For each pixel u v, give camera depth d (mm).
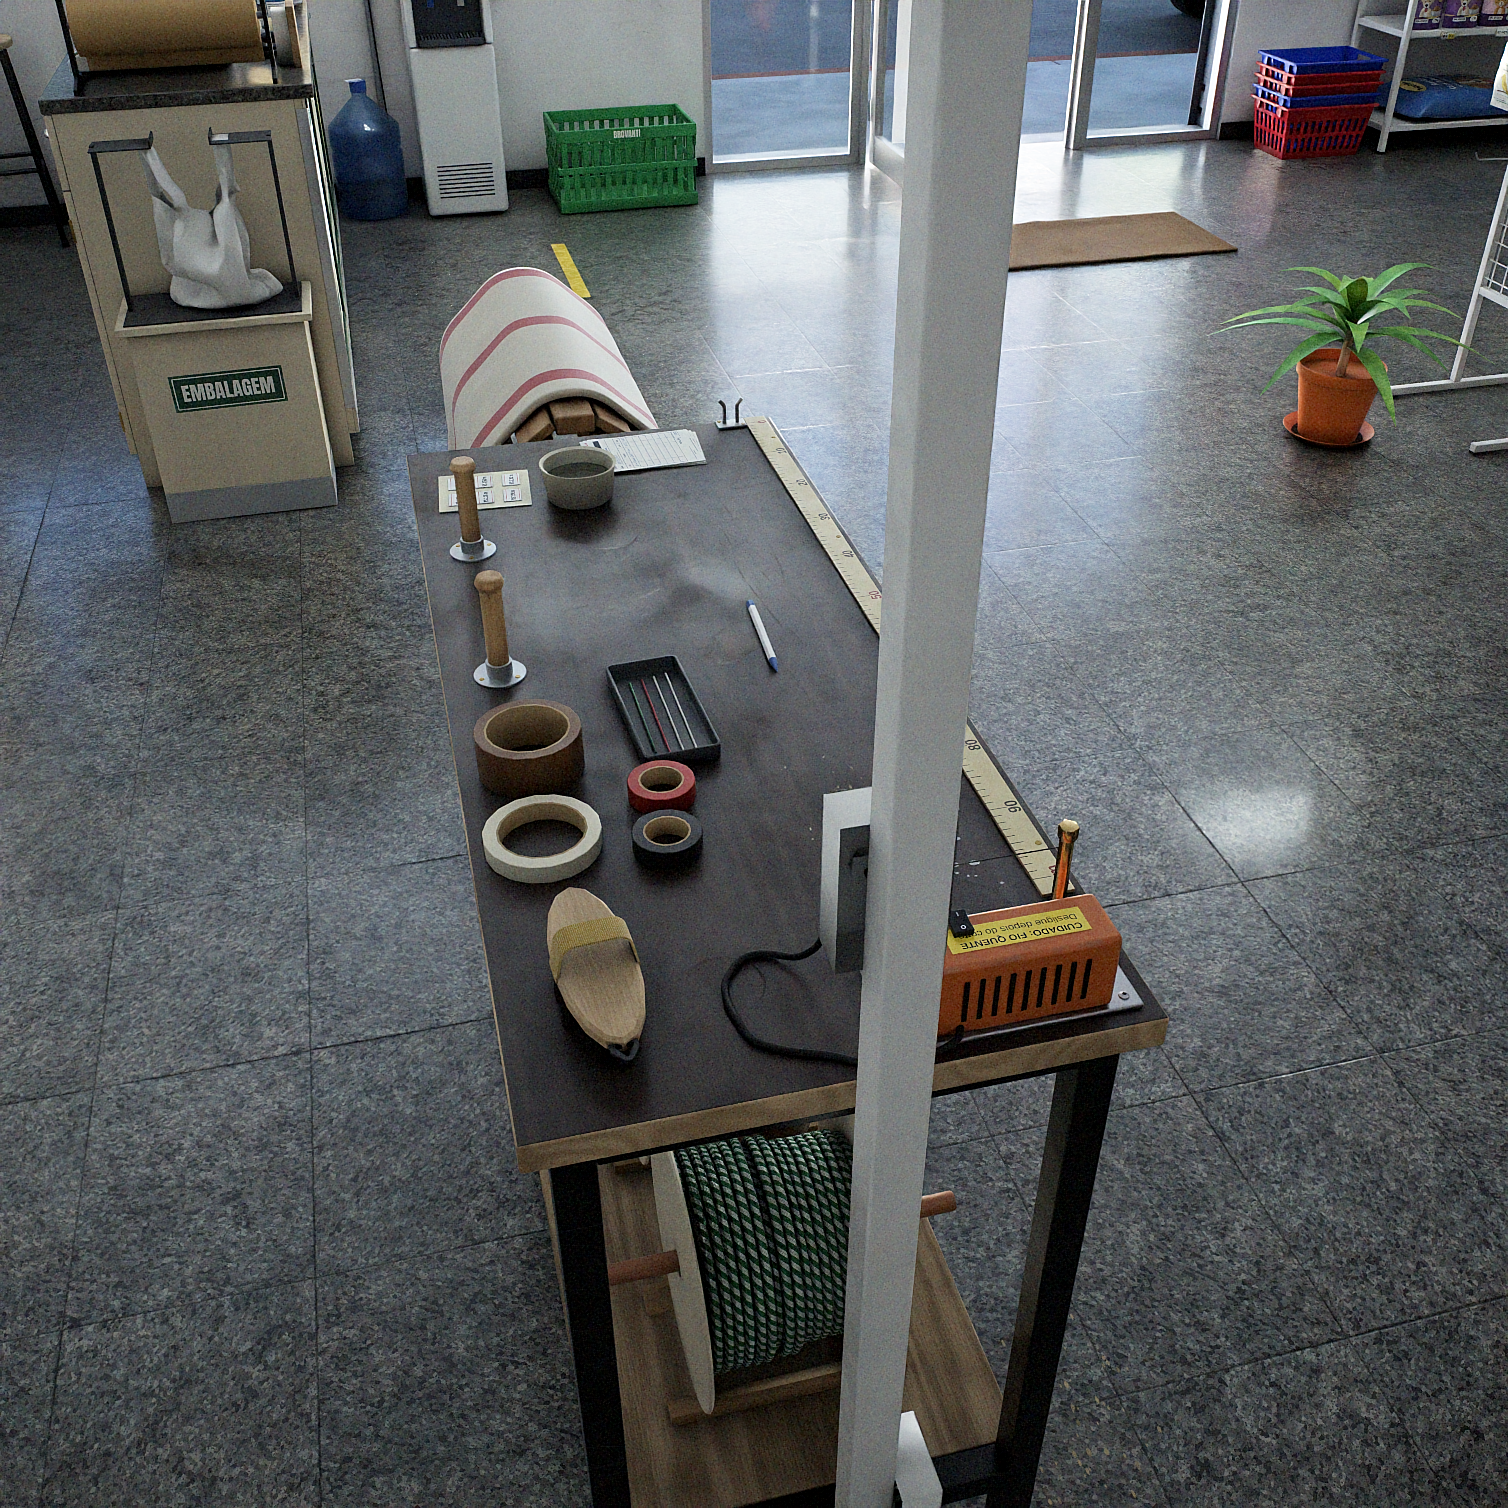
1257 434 4154
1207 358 4624
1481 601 3396
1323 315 3975
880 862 881
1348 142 6592
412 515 3766
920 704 802
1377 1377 1839
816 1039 1133
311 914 2544
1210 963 2438
